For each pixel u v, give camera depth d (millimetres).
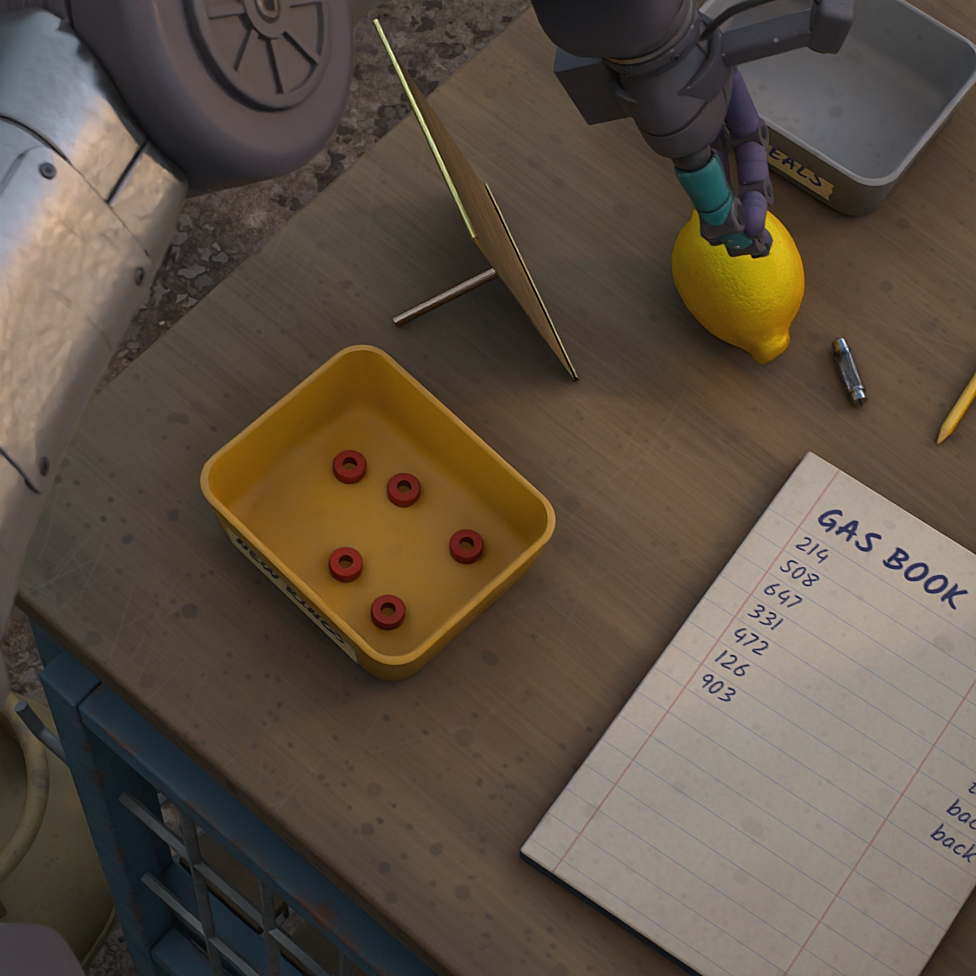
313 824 869
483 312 972
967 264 997
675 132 808
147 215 541
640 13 763
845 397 964
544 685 900
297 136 567
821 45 797
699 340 972
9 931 424
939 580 920
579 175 1005
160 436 937
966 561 924
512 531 919
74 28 538
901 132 1021
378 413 940
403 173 1000
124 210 535
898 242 1000
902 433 959
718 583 914
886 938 854
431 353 962
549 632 910
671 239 994
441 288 976
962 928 866
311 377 908
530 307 918
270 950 1081
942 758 887
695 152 817
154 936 1298
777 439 954
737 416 957
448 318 970
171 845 1064
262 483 924
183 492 927
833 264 993
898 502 944
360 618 903
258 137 555
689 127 808
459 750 886
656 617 915
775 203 1005
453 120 1014
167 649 897
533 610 913
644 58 791
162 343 956
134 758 937
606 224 995
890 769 883
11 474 496
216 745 881
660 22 766
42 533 915
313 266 977
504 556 918
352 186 996
